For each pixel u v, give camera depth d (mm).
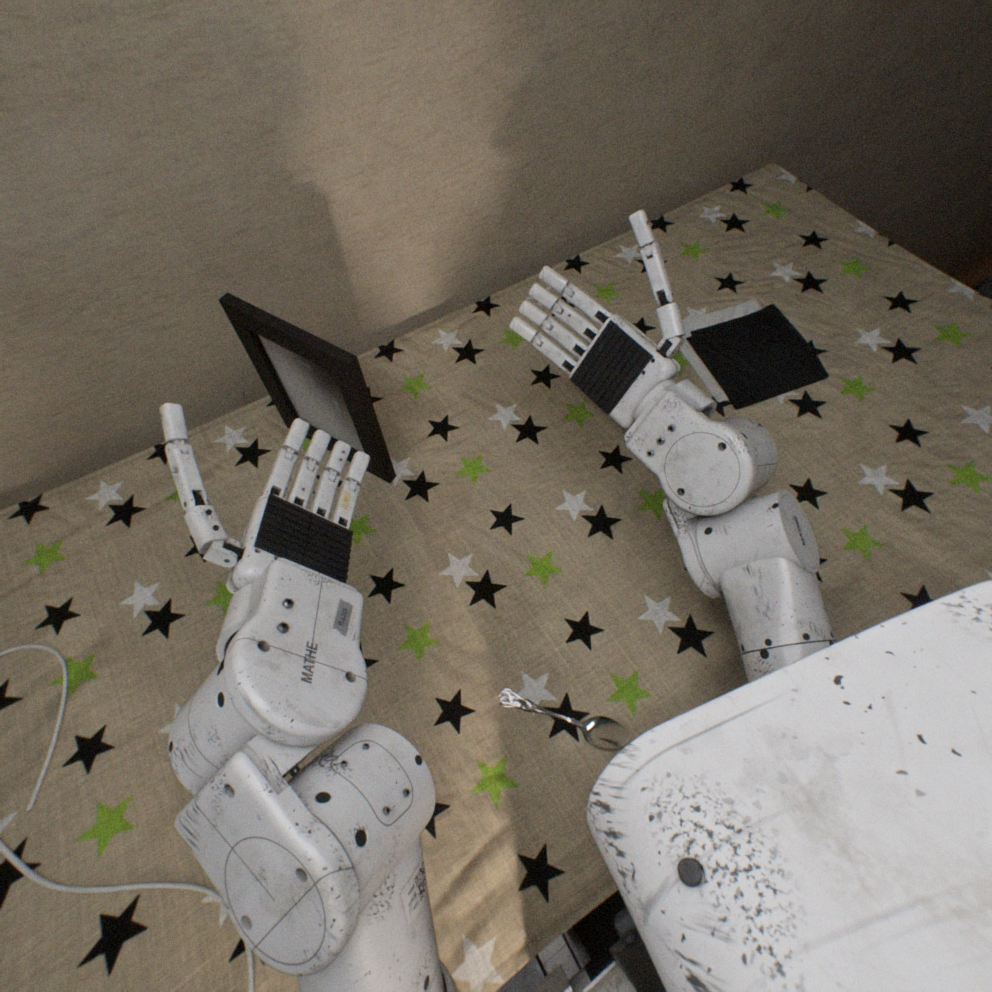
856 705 140
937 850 117
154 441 938
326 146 756
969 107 1436
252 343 750
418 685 715
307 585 411
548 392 918
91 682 735
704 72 972
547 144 914
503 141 873
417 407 915
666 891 125
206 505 468
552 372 937
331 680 374
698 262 1038
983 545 771
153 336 818
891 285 990
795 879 116
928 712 135
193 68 644
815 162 1281
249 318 703
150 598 783
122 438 907
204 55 641
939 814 121
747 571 570
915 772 127
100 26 601
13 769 696
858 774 128
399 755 392
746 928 113
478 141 853
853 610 737
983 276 2078
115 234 712
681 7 876
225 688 355
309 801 347
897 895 113
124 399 863
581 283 1027
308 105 715
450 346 972
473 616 752
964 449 838
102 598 787
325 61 694
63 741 705
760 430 604
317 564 486
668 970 123
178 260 764
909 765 128
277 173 749
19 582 803
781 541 551
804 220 1075
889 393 889
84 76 616
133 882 638
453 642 738
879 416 870
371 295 945
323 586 419
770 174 1139
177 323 821
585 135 937
